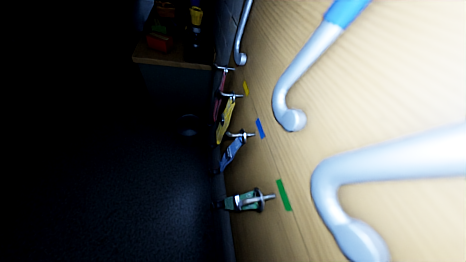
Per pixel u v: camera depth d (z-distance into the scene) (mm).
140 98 1643
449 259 81
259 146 304
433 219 86
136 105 1573
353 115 127
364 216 120
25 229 855
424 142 80
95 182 1074
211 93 1126
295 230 201
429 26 86
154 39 830
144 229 984
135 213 1023
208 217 1116
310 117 173
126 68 1880
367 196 118
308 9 174
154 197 1108
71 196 994
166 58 861
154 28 935
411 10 93
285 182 221
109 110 1457
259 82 300
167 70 914
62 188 1008
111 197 1044
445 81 81
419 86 90
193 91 1119
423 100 89
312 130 170
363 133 120
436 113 84
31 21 1976
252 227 346
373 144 113
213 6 971
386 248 107
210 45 1014
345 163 120
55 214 923
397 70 100
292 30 201
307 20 175
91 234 909
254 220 334
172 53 908
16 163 1028
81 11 2438
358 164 111
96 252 869
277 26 235
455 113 78
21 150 1081
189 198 1162
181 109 1292
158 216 1045
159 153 1320
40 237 851
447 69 80
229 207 408
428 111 87
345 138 134
